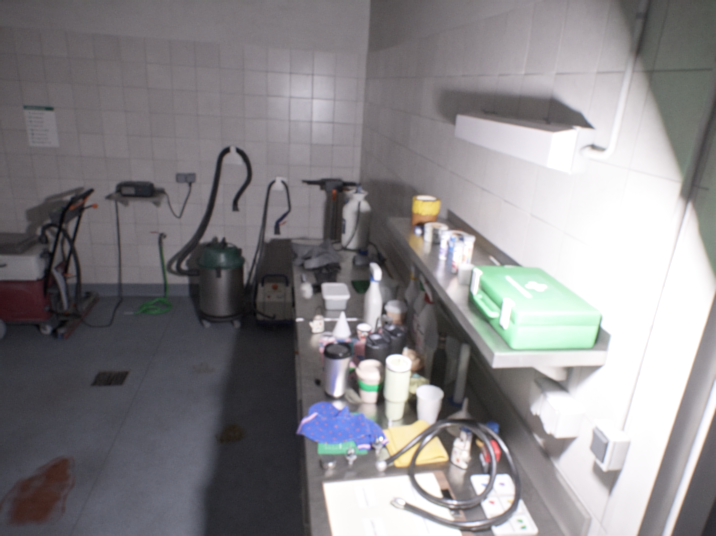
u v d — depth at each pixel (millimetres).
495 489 1286
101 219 4214
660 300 918
